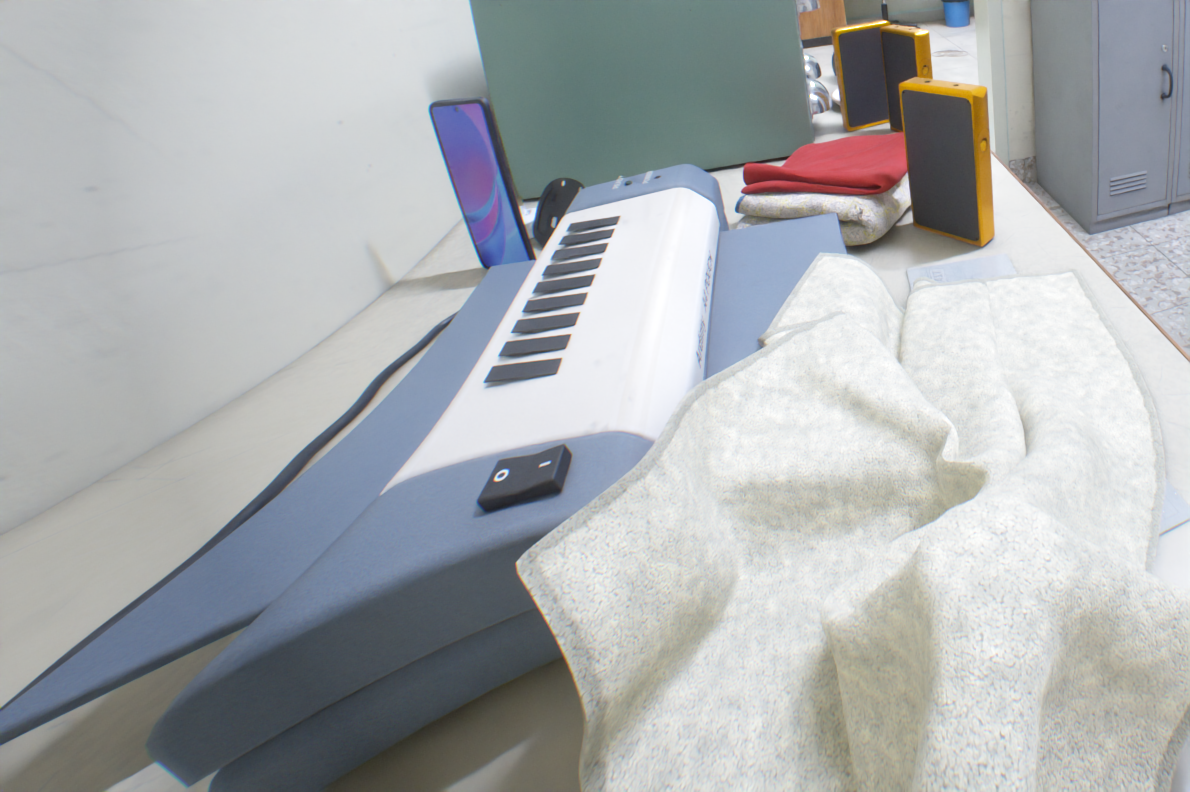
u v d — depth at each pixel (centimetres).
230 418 31.6
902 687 14.3
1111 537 21.1
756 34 63.0
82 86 30.5
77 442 29.2
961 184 47.1
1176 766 15.4
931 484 24.6
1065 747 14.1
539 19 55.4
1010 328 37.6
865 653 15.0
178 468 29.0
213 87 34.3
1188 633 15.0
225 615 18.9
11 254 28.3
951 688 11.4
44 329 28.7
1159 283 167.7
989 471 22.0
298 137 38.1
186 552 24.7
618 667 15.1
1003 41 217.6
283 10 38.6
